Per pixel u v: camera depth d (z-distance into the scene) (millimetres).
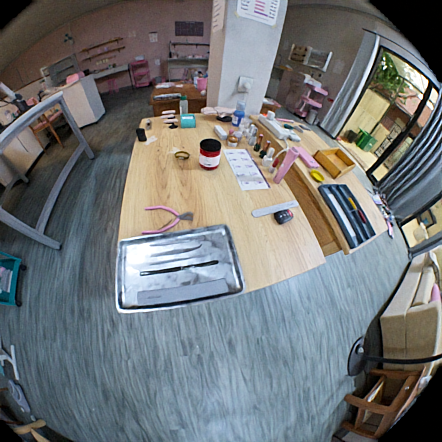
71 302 562
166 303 236
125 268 264
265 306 618
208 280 261
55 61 1281
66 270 644
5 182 874
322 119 1816
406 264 658
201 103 877
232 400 385
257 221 333
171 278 260
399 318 274
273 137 562
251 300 634
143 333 540
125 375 424
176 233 290
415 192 582
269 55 394
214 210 343
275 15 191
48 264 644
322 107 1735
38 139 1077
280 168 358
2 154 578
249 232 318
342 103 1272
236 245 302
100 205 877
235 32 303
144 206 343
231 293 241
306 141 593
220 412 349
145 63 2232
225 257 284
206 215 335
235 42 349
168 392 403
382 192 1126
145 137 479
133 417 298
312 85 1426
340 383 325
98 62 1980
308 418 244
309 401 316
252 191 379
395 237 836
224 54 404
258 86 557
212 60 529
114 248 736
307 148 551
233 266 275
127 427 252
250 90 574
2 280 405
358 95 930
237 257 267
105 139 1341
